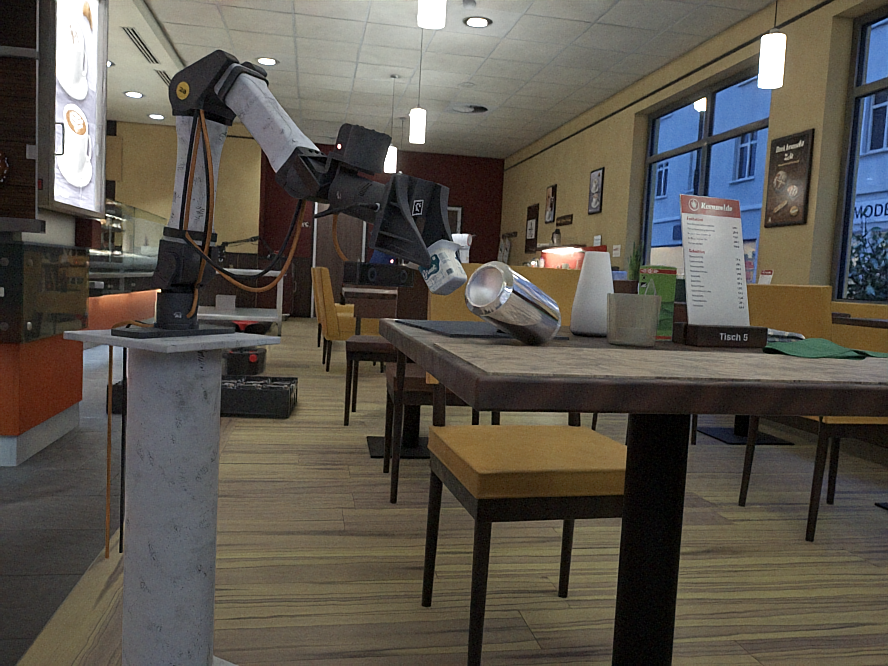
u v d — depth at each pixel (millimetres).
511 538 2296
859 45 4776
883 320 2777
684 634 1715
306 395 4734
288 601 1779
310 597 1807
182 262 1116
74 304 3349
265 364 5800
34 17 2651
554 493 1397
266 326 10224
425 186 965
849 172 4830
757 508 2755
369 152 973
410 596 1842
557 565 2095
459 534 2307
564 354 748
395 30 6484
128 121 10673
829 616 1853
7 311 2731
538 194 10947
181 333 1137
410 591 1871
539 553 2181
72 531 2162
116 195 10755
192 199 1114
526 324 817
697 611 1842
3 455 2789
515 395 565
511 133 10728
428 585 1779
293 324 10867
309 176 986
